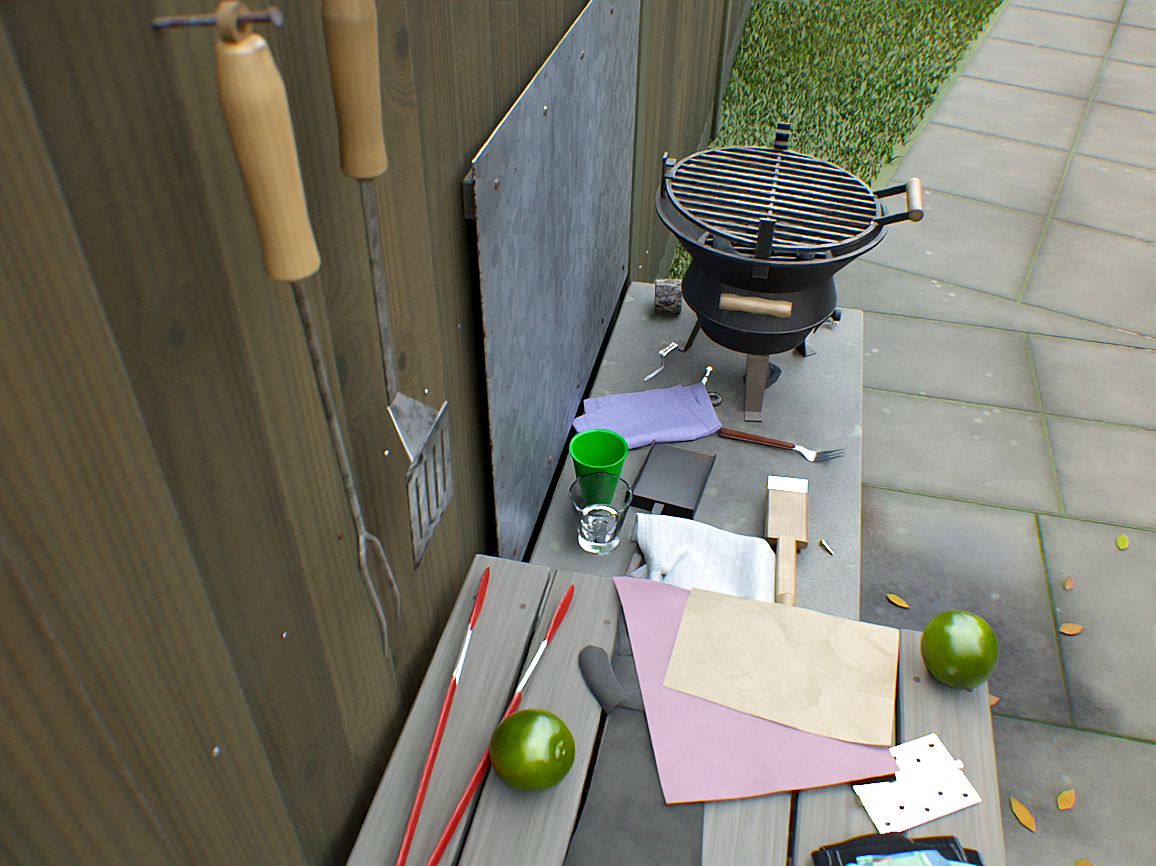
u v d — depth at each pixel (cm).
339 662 81.0
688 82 265.2
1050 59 440.2
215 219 53.3
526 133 101.4
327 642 78.1
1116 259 302.0
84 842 48.9
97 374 44.1
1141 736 172.5
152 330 48.8
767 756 87.9
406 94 74.3
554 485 162.8
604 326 171.9
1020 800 162.9
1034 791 164.2
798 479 142.5
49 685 44.0
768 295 148.5
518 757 81.0
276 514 63.8
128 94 43.6
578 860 79.8
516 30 99.6
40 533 43.2
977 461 228.7
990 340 267.0
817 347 176.8
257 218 48.3
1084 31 472.1
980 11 484.9
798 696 92.8
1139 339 268.5
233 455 57.8
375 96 56.8
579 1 124.8
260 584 64.0
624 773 86.1
